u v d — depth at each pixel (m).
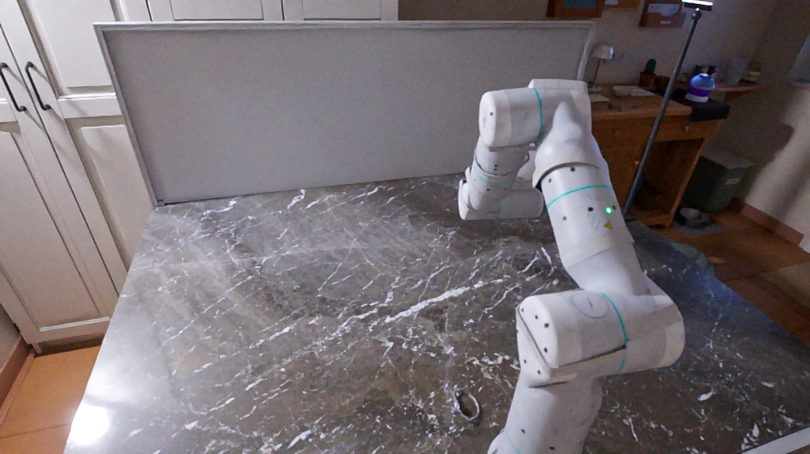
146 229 1.406
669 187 2.815
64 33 1.263
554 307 0.566
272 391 0.924
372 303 1.163
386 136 1.668
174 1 1.300
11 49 1.249
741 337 1.114
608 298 0.584
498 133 0.746
